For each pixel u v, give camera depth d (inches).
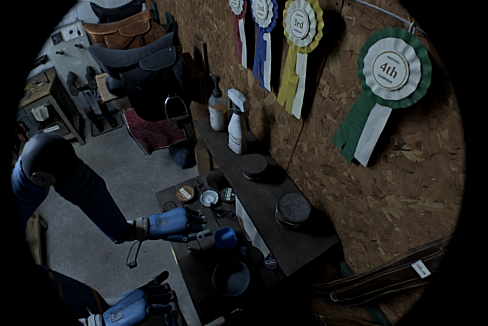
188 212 29.75
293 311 50.00
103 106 97.72
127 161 91.06
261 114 28.16
